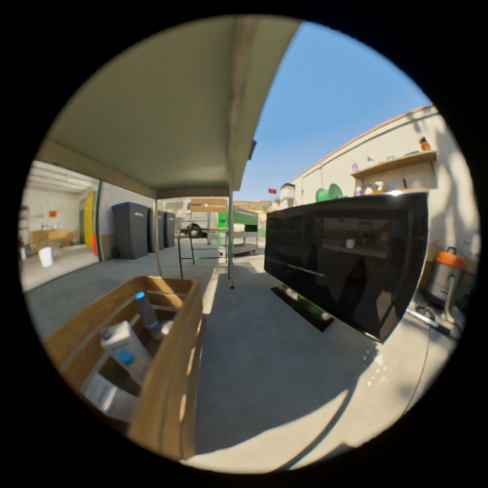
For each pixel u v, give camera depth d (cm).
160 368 6.3
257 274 97.4
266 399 9.8
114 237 94.7
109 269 59.7
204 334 31.7
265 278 89.0
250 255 171.2
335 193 109.9
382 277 18.6
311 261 49.3
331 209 37.6
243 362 22.4
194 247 225.3
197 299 31.4
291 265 63.3
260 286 75.4
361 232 26.6
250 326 39.0
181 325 17.5
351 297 28.5
